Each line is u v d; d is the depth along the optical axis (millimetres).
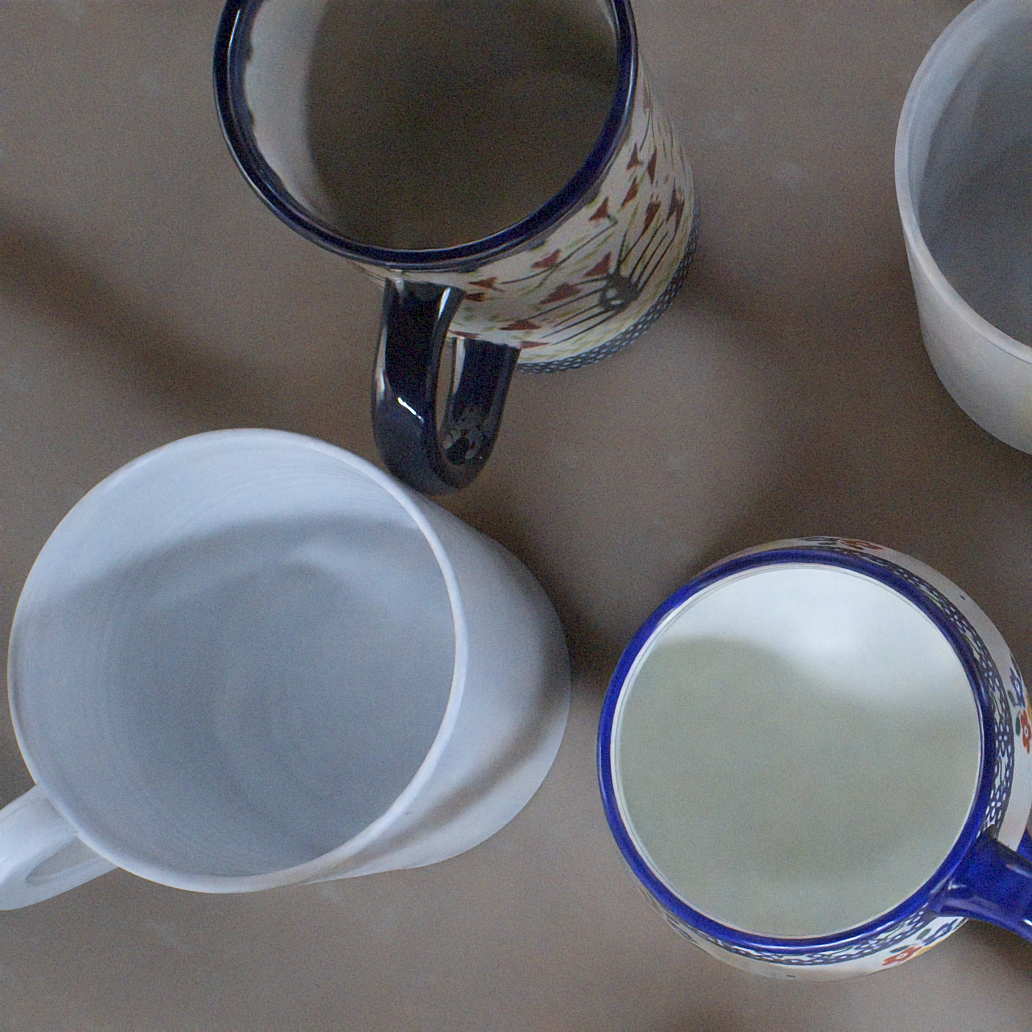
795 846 452
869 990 454
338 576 460
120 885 456
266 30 384
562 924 456
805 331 478
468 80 470
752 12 490
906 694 457
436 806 380
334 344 476
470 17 440
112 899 455
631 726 432
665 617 375
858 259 481
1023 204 475
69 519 366
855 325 478
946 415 475
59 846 357
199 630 437
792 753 455
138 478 372
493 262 378
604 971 454
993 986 455
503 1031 452
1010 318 471
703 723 453
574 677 464
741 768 454
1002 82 429
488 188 475
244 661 455
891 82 487
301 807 451
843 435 474
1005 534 471
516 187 475
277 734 454
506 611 403
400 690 456
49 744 366
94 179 481
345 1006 452
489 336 432
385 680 456
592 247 402
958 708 453
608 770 370
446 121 476
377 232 454
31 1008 451
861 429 474
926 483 472
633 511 470
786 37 489
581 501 471
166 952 454
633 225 414
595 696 464
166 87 485
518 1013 453
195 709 438
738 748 455
